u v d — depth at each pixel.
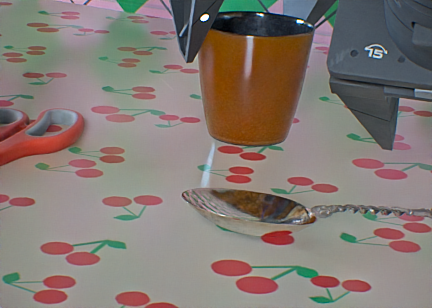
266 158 0.755
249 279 0.574
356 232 0.642
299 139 0.798
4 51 0.988
